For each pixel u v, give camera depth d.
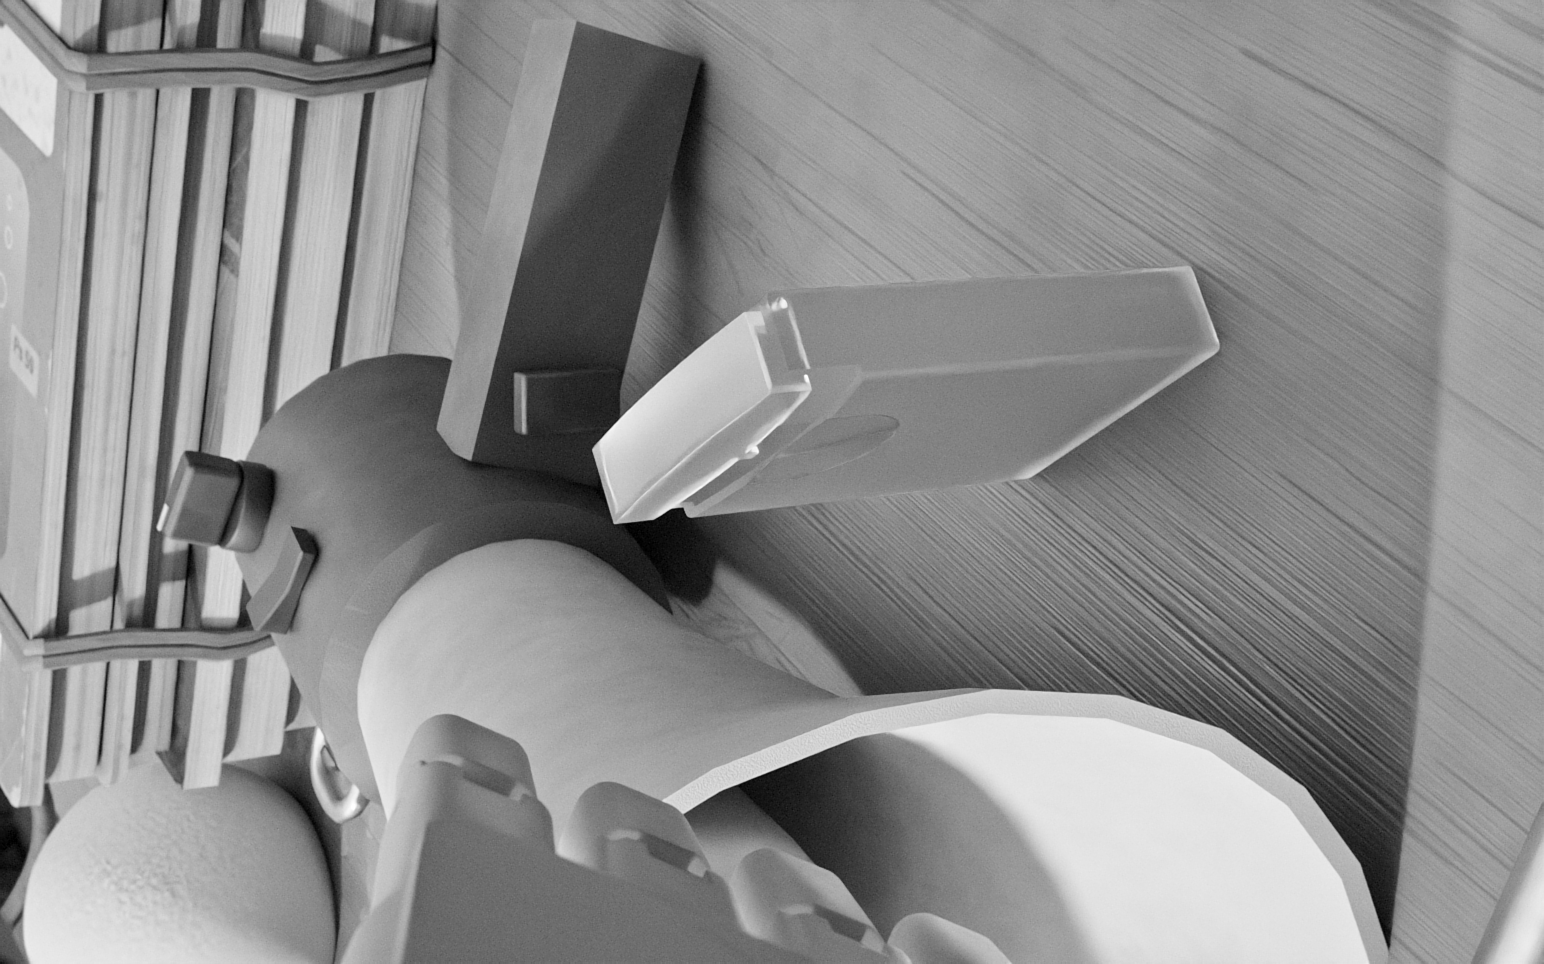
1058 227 0.479
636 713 0.440
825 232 0.542
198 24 0.646
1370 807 0.427
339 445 0.587
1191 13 0.444
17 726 0.716
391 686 0.524
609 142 0.564
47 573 0.692
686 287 0.590
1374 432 0.418
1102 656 0.480
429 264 0.699
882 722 0.361
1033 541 0.494
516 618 0.510
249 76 0.646
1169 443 0.459
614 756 0.419
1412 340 0.410
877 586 0.538
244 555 0.611
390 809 0.510
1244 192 0.438
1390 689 0.421
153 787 0.779
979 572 0.509
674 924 0.191
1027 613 0.497
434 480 0.560
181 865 0.759
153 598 0.720
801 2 0.541
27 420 0.684
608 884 0.193
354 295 0.709
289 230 0.681
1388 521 0.417
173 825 0.766
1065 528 0.486
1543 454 0.390
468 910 0.173
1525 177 0.388
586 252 0.566
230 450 0.698
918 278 0.516
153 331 0.673
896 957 0.251
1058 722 0.391
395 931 0.185
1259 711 0.447
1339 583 0.428
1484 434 0.399
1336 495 0.427
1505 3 0.388
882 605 0.537
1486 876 0.407
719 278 0.578
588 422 0.561
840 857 0.515
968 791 0.458
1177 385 0.456
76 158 0.641
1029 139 0.483
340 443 0.587
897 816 0.494
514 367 0.563
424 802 0.231
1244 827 0.415
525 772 0.266
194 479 0.587
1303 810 0.403
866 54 0.524
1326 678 0.432
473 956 0.165
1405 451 0.413
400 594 0.543
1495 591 0.400
